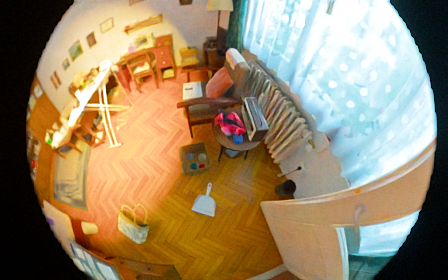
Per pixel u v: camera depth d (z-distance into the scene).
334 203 0.279
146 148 1.252
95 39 0.681
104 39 0.852
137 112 1.530
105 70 0.827
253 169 1.280
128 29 1.046
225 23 1.730
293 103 0.913
